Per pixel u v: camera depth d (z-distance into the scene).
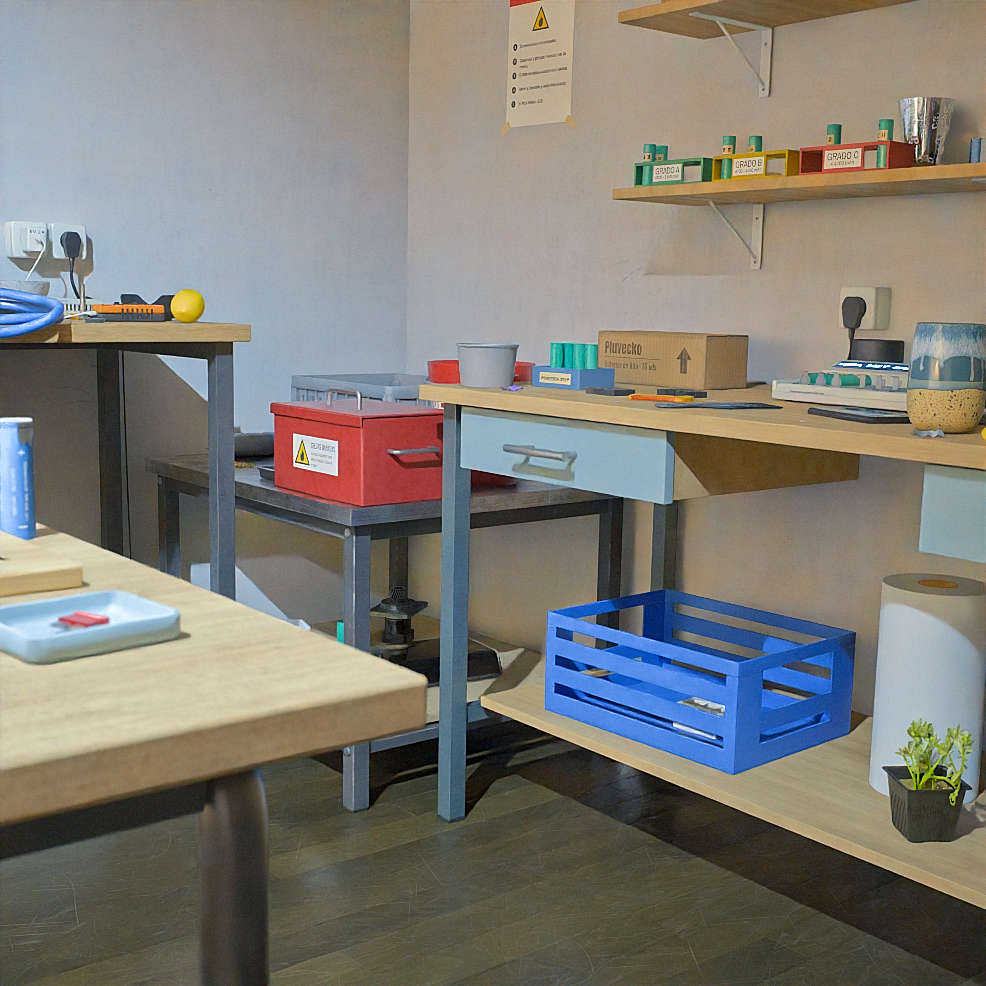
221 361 2.351
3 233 2.638
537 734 2.795
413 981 1.779
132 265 2.813
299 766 2.578
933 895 2.070
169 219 2.851
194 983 1.763
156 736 0.449
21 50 2.614
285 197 3.017
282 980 1.775
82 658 0.535
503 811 2.373
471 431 2.145
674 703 2.025
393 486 2.288
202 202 2.893
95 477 2.824
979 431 1.583
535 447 2.024
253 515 3.073
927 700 1.828
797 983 1.794
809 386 1.953
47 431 2.746
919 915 2.001
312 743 0.489
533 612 2.977
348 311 3.161
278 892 2.035
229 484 2.393
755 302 2.413
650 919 1.971
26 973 1.780
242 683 0.505
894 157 1.936
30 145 2.648
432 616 3.284
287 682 0.507
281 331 3.056
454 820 2.319
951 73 2.073
